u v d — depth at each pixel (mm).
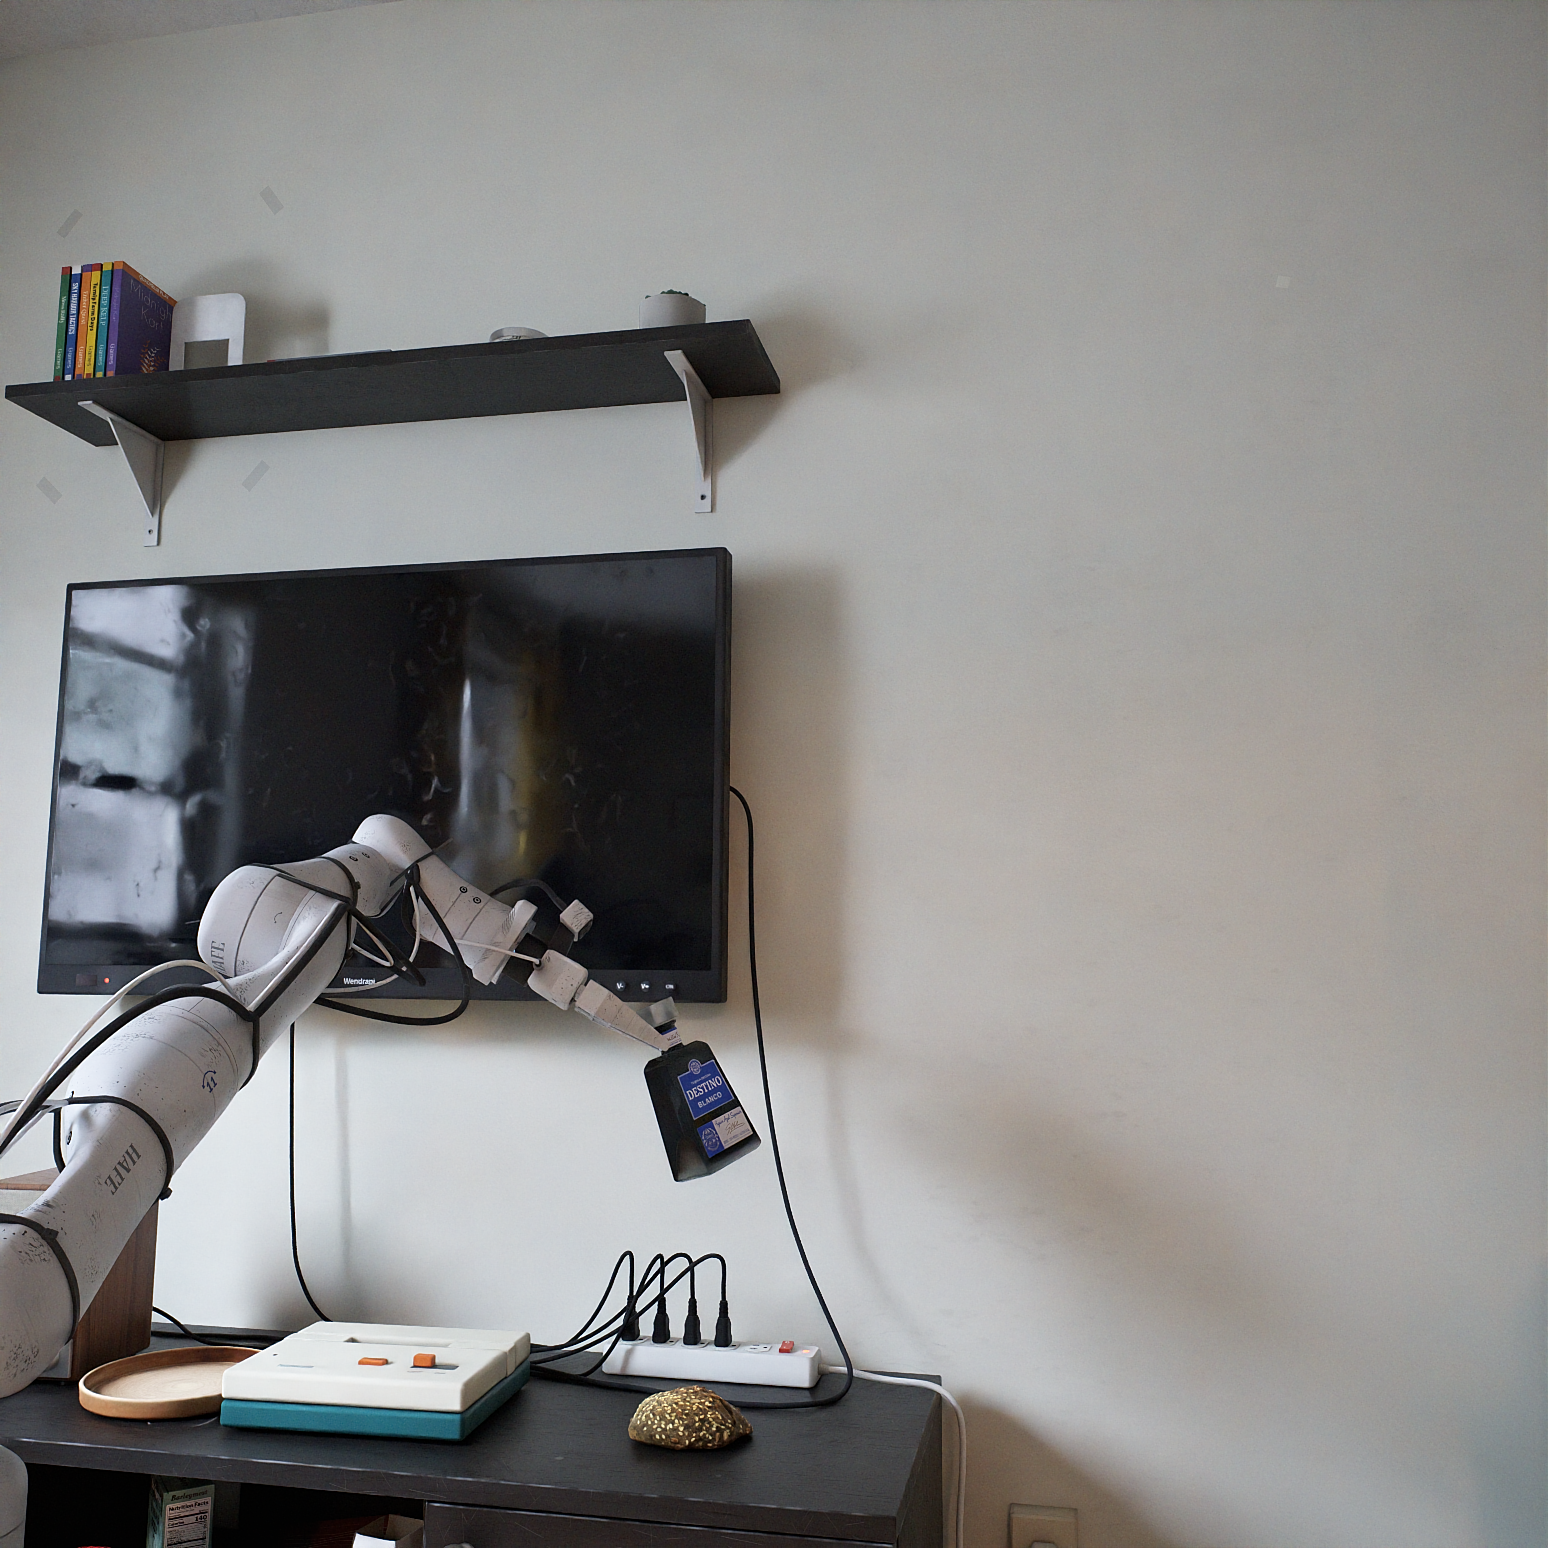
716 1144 1416
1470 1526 1483
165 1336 1714
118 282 1852
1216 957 1608
